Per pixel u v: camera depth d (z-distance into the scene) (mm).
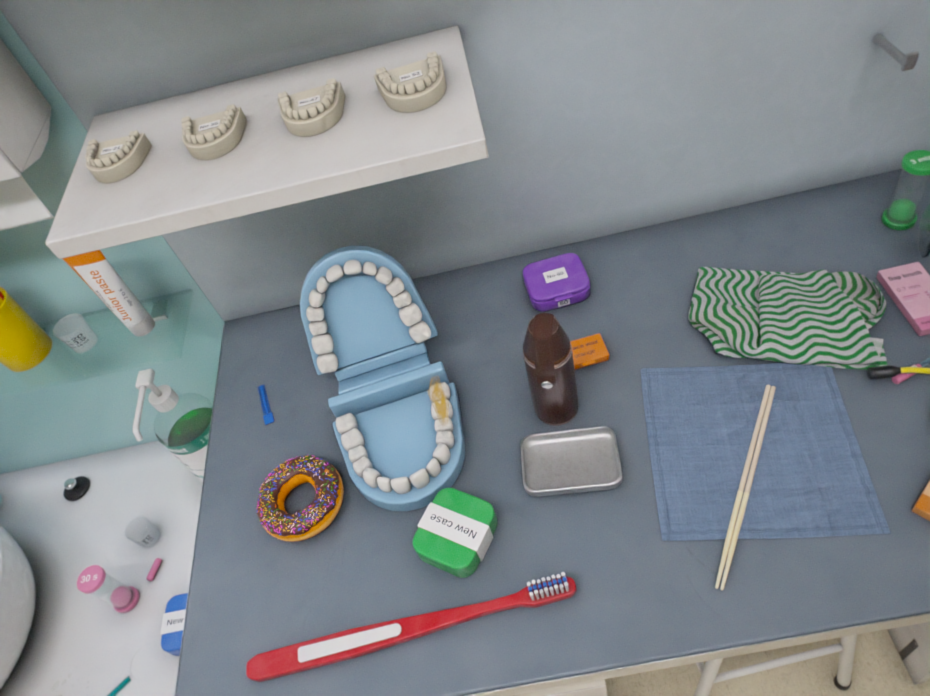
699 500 751
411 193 921
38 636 1089
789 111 893
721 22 790
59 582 1141
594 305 946
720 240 974
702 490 757
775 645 669
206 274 987
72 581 1138
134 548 1153
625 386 858
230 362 1010
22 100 723
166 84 769
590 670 672
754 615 673
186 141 683
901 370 780
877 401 783
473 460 835
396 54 741
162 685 1005
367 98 698
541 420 848
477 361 925
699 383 840
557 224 993
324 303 851
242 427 933
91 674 1036
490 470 823
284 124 698
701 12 778
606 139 892
